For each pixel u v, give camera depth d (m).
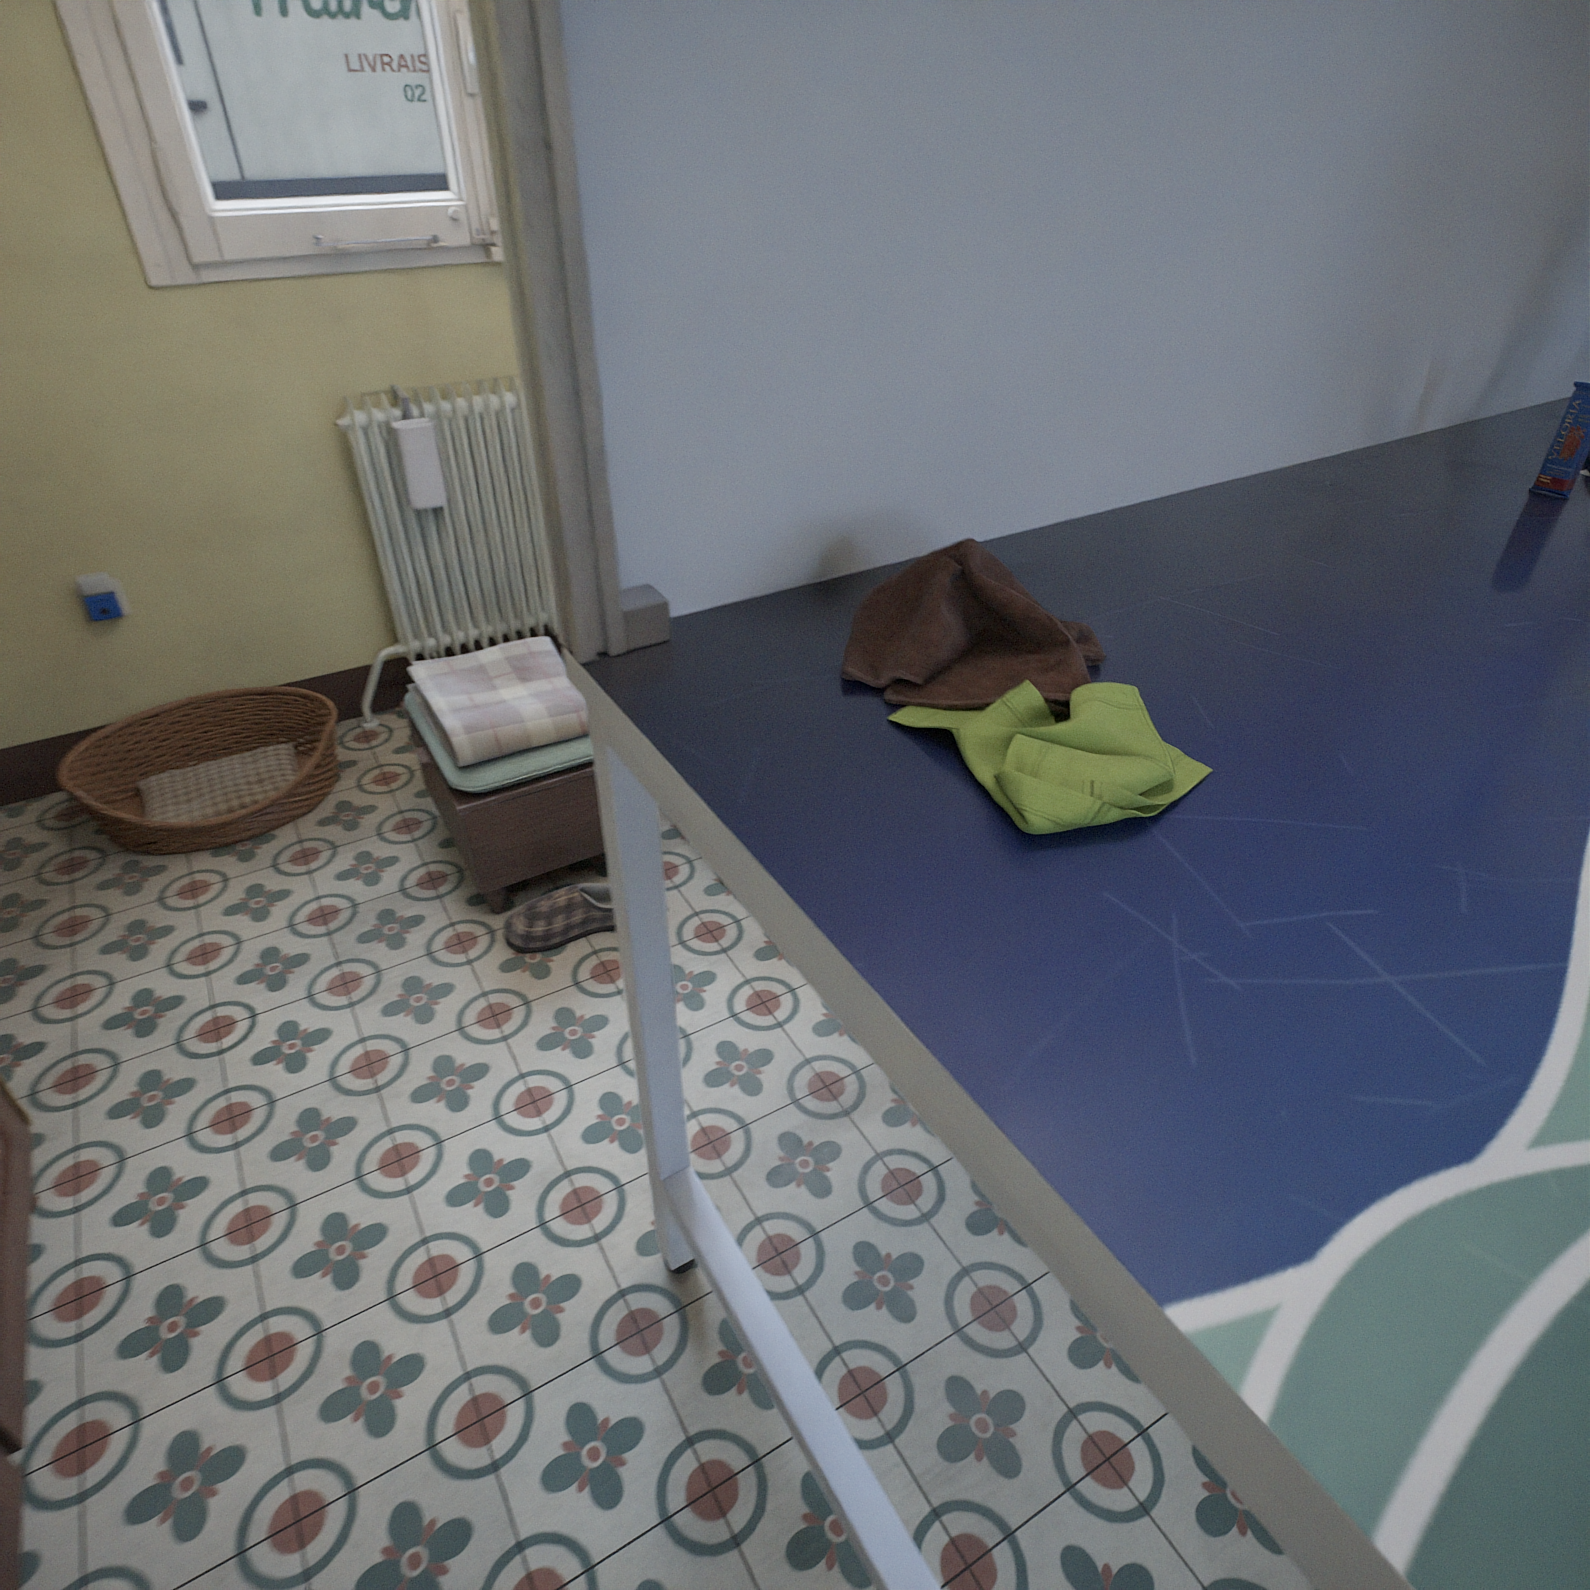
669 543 0.811
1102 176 0.847
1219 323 1.007
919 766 0.668
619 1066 1.583
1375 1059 0.471
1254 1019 0.490
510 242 0.629
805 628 0.832
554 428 0.676
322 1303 1.277
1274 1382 0.354
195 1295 1.284
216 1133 1.479
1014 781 0.606
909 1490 1.112
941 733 0.701
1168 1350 0.379
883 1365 1.219
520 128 0.578
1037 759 0.629
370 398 2.091
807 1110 1.518
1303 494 1.106
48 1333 1.244
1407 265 1.113
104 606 2.004
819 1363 1.221
